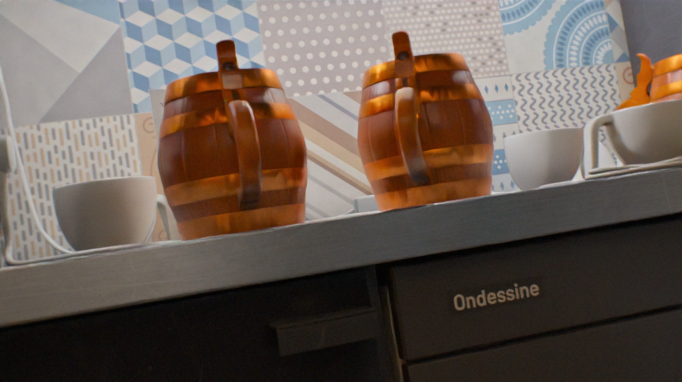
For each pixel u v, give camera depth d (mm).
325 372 650
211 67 1210
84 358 602
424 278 684
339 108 1258
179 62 1198
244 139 652
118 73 1173
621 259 736
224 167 704
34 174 1130
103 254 584
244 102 676
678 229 755
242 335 635
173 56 1196
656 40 1334
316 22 1261
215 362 627
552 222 683
